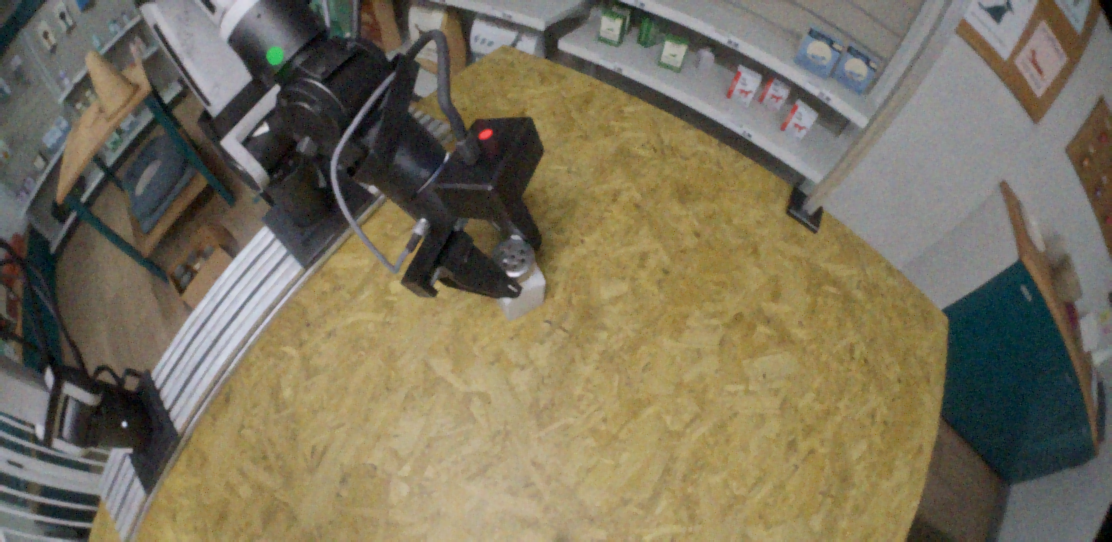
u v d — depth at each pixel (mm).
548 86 598
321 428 344
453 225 281
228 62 230
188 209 1454
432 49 1501
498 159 213
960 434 939
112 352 1047
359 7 201
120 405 234
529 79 607
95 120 709
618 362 391
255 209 1447
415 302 416
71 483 342
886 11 556
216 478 296
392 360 384
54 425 117
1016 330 488
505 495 325
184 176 1227
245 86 255
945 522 745
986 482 763
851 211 1136
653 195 494
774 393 372
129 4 1107
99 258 1293
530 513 317
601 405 369
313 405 355
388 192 252
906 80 244
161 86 1864
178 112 1910
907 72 240
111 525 203
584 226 468
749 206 494
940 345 388
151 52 1482
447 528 306
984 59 387
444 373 381
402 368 381
